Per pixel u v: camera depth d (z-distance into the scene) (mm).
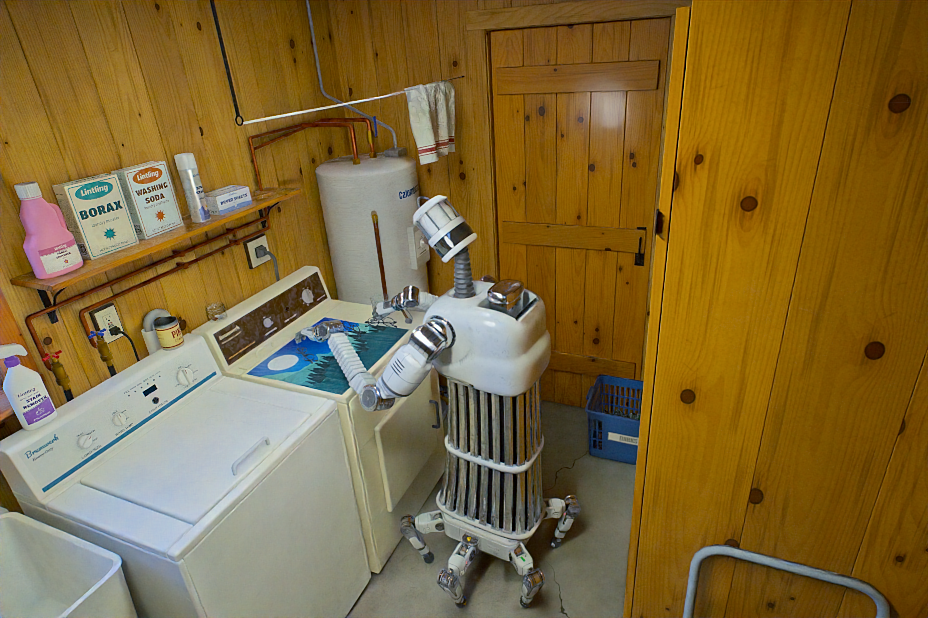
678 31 876
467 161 2880
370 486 2167
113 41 1859
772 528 1186
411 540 2290
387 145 3024
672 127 937
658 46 2352
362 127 3038
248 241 2494
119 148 1921
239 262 2479
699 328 1064
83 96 1793
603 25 2400
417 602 2222
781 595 1250
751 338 1033
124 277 1948
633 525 1336
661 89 2416
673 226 1003
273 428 1796
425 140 2388
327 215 2690
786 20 816
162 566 1421
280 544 1735
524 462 1977
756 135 892
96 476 1642
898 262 889
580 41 2462
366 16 2766
